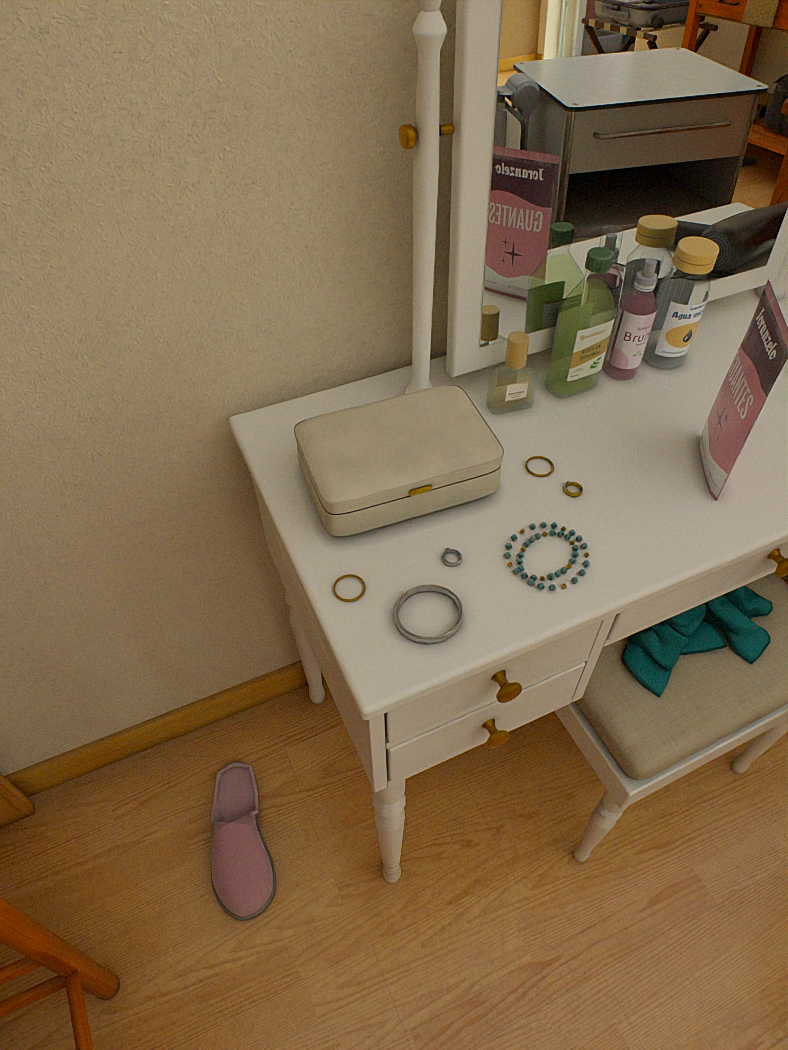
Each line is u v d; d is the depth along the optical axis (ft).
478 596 2.416
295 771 4.553
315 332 2.986
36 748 4.200
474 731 2.803
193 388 2.925
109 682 4.055
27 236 2.268
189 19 2.051
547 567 2.495
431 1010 3.727
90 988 3.504
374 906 4.046
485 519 2.640
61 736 4.222
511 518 2.643
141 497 3.210
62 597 3.435
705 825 4.333
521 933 3.957
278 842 4.272
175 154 2.284
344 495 2.400
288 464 2.830
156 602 3.748
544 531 2.581
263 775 4.537
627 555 2.529
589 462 2.835
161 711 4.486
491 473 2.580
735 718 3.231
